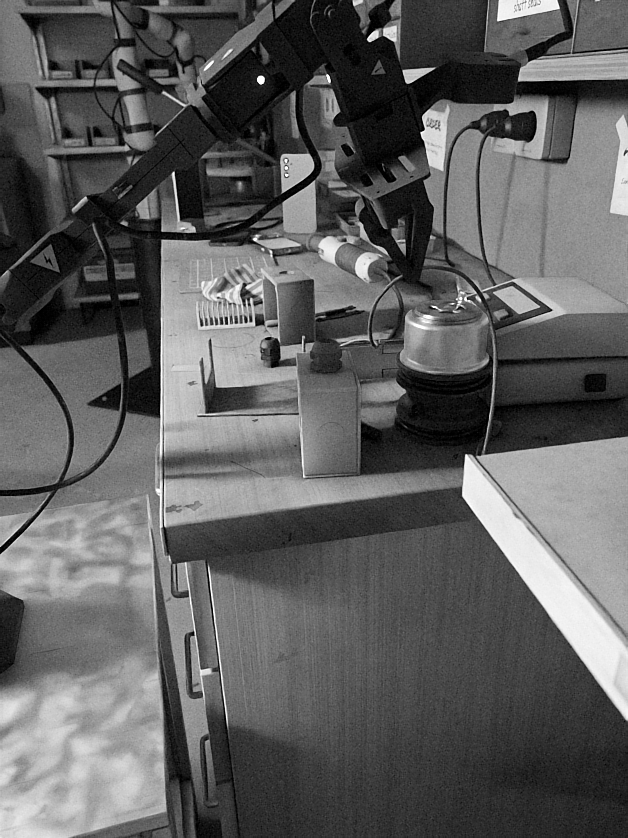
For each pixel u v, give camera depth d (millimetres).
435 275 1192
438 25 1137
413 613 642
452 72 481
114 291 506
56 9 3175
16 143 3704
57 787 555
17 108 3636
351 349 767
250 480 590
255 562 579
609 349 679
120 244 4022
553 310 665
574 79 657
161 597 983
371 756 717
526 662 703
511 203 1168
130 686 645
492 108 1198
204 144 468
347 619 628
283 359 848
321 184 1783
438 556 618
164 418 707
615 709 766
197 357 862
